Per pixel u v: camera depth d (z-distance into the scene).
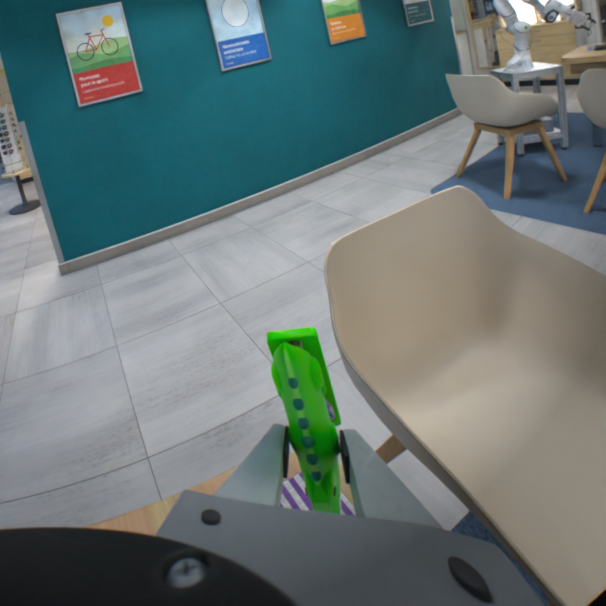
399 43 3.116
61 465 0.933
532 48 3.403
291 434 0.149
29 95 2.236
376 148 3.029
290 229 2.167
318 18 2.839
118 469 0.896
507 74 2.077
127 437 1.012
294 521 0.069
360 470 0.106
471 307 0.641
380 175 2.565
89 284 2.105
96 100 2.337
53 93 2.277
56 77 2.280
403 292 0.652
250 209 2.637
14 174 4.020
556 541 0.290
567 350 0.459
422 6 3.203
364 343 0.614
